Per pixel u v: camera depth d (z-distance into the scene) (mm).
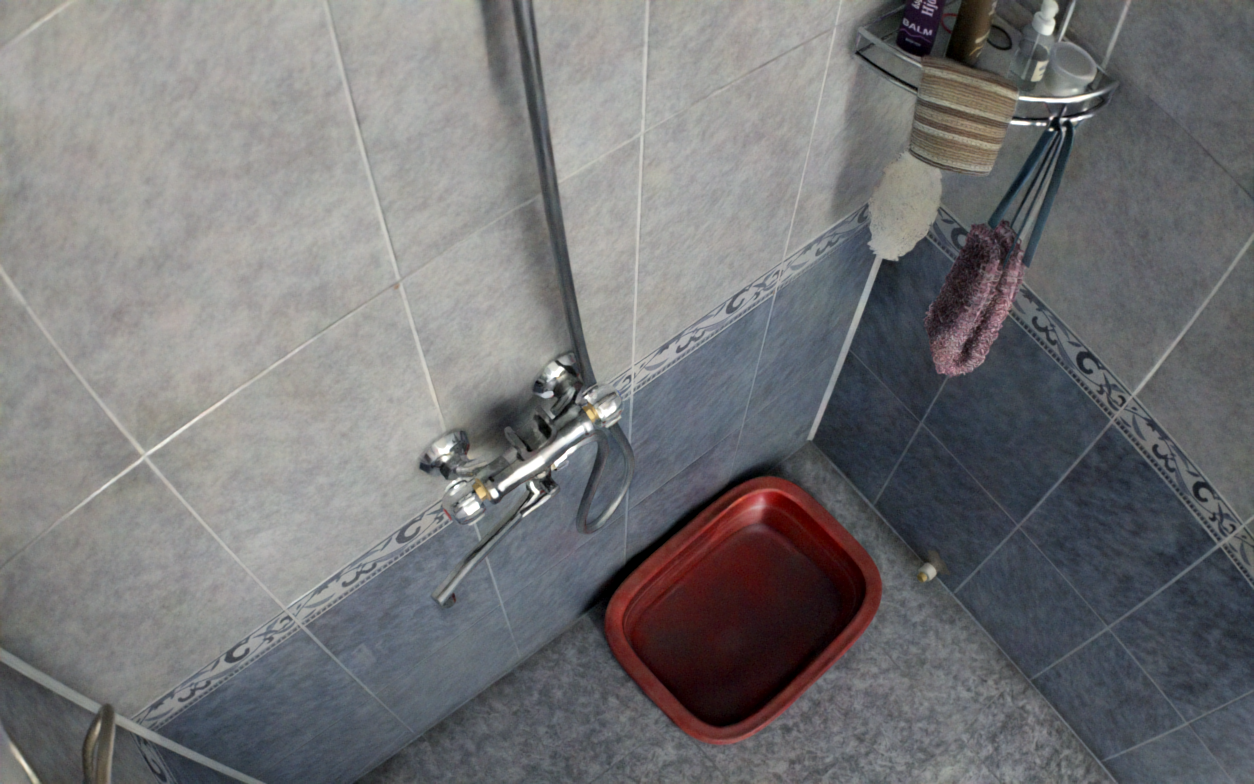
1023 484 1587
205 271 652
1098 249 1163
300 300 748
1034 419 1471
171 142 550
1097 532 1474
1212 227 972
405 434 1006
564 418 1083
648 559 1889
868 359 1789
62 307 574
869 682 1922
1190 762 1519
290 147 626
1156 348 1161
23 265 525
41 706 789
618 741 1869
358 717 1554
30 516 681
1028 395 1453
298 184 657
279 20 541
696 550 1964
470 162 765
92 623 844
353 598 1208
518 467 1058
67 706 866
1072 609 1646
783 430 1968
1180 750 1533
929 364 1636
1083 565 1552
